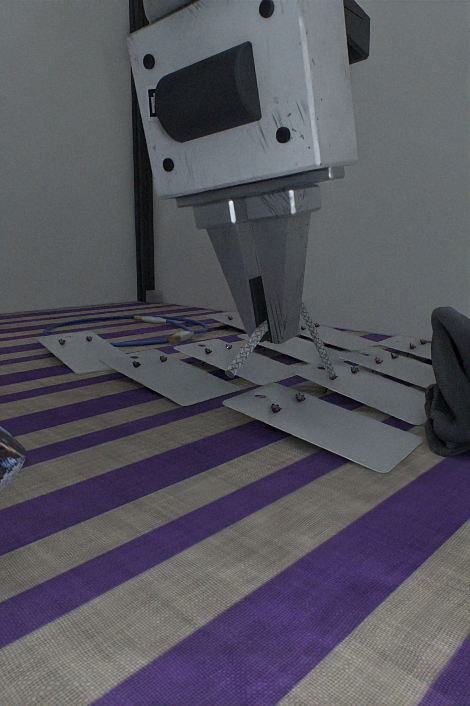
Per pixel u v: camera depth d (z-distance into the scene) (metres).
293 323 0.256
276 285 0.242
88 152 0.704
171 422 0.276
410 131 0.486
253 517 0.183
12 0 0.608
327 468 0.223
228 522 0.180
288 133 0.203
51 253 0.689
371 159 0.517
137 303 0.772
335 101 0.208
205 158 0.232
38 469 0.219
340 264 0.559
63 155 0.680
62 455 0.233
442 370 0.228
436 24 0.457
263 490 0.203
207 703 0.110
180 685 0.114
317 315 0.590
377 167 0.514
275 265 0.238
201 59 0.218
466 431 0.225
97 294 0.747
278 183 0.227
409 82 0.480
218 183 0.232
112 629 0.130
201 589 0.145
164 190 0.253
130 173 0.755
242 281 0.253
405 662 0.121
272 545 0.166
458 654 0.123
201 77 0.207
